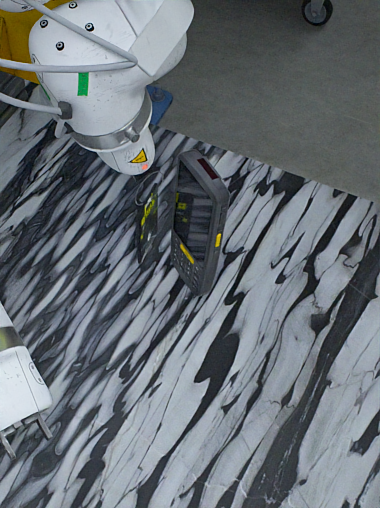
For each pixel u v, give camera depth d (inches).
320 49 96.24
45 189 36.11
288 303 33.65
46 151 37.34
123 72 23.39
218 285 33.91
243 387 31.38
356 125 89.69
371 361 32.40
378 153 87.58
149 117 26.30
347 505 29.08
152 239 34.76
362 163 86.62
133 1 22.39
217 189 27.89
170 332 32.51
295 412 30.95
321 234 35.76
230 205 36.32
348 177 85.38
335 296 34.00
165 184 36.73
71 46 22.52
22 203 35.59
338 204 36.77
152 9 22.59
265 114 89.67
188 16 23.28
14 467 29.02
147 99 25.89
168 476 29.22
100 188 36.35
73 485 28.80
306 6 96.63
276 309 33.45
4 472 28.89
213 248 30.25
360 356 32.49
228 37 96.31
